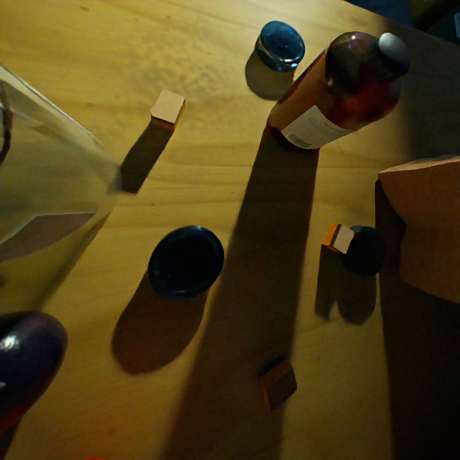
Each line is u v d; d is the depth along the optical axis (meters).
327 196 0.322
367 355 0.308
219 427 0.228
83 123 0.221
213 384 0.231
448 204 0.281
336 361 0.288
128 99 0.240
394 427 0.307
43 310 0.193
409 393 0.326
